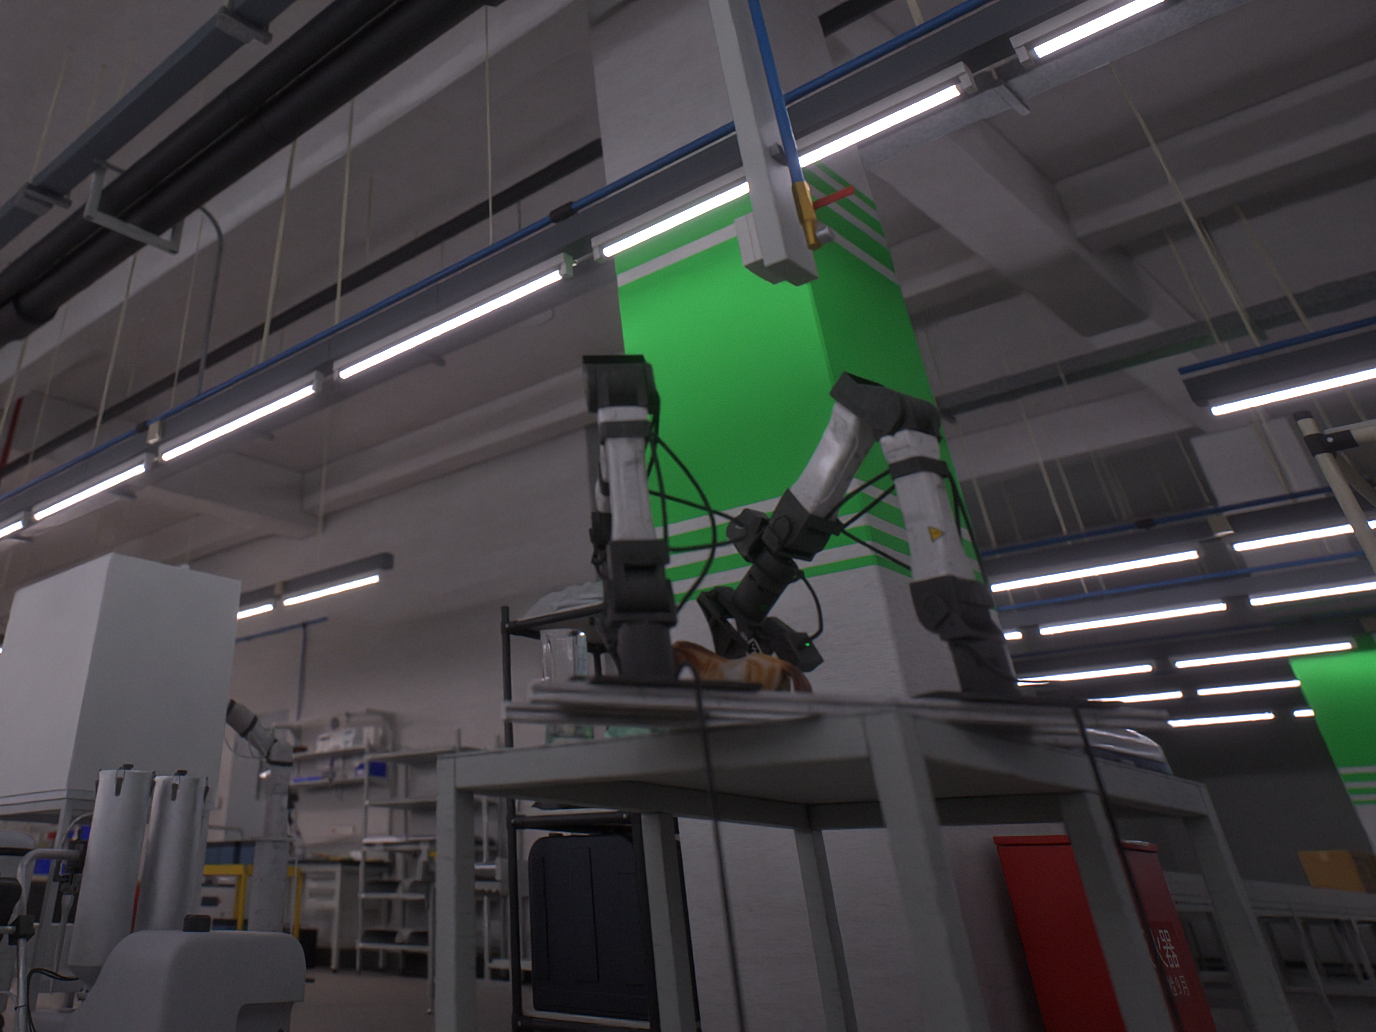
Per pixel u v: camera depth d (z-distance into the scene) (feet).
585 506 30.191
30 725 12.868
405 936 26.456
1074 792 4.389
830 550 9.103
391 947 26.408
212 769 12.764
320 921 30.949
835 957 6.132
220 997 8.093
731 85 5.790
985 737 3.969
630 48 14.027
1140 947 4.067
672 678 3.733
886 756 3.573
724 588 5.382
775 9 13.631
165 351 30.987
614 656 4.877
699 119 12.505
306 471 39.262
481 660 30.625
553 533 30.644
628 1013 8.794
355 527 37.500
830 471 5.069
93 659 12.419
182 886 9.606
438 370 31.679
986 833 8.039
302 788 33.872
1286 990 20.967
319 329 29.598
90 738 12.001
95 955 8.891
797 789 5.850
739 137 5.584
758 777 5.394
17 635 14.248
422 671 32.162
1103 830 4.303
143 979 8.038
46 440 33.097
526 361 31.033
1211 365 14.430
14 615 14.598
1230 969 15.905
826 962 6.143
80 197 24.306
